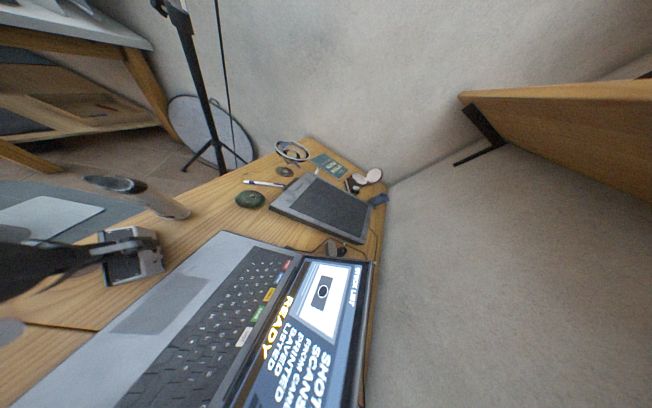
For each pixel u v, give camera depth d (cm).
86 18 48.0
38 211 42.0
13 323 9.0
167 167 90.1
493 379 19.8
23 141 56.0
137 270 19.5
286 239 38.3
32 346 16.1
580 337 17.4
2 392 14.3
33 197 43.4
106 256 16.6
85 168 70.9
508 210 32.5
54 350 16.5
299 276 30.5
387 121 60.3
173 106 78.0
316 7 39.8
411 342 29.4
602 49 34.1
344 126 67.1
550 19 32.7
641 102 11.1
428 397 22.9
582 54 35.4
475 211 38.3
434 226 45.0
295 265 34.5
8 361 15.1
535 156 36.3
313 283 26.7
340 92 55.7
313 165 63.6
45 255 11.7
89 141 77.4
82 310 18.7
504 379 19.2
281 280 31.2
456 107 50.5
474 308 25.9
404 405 24.2
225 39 51.0
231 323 23.8
